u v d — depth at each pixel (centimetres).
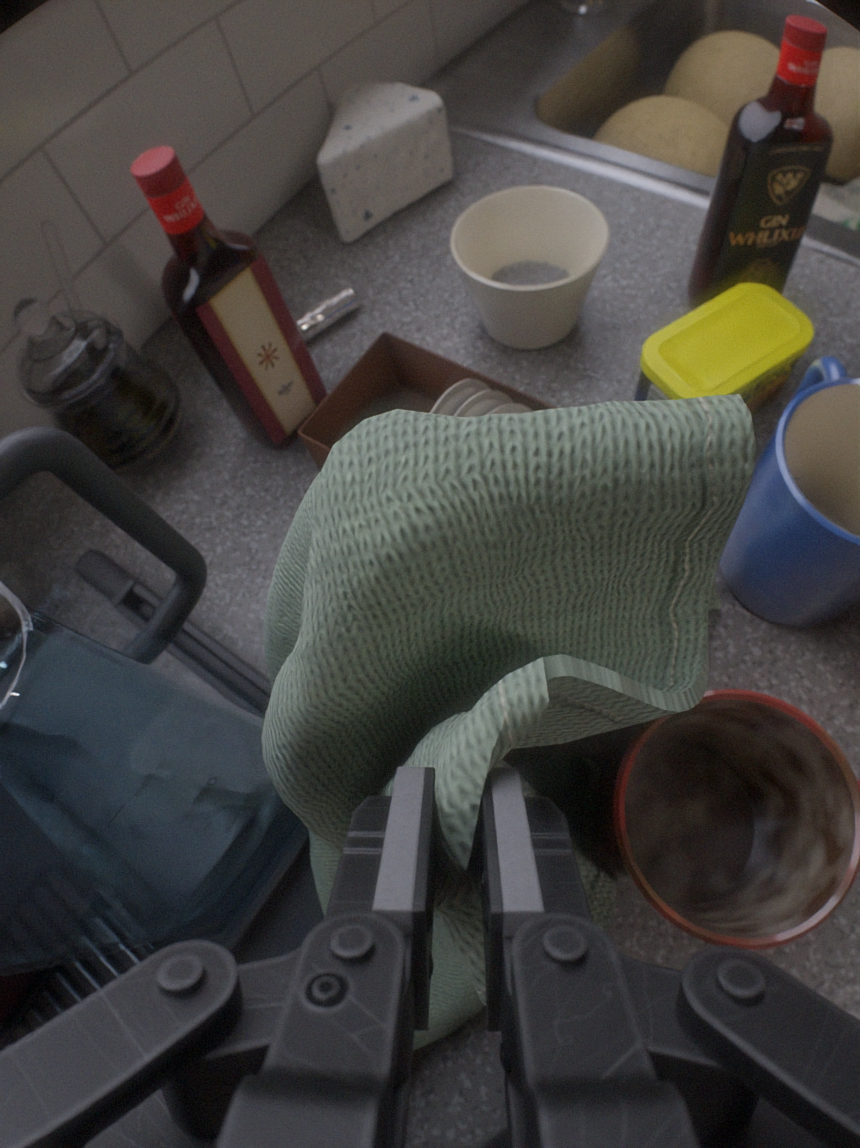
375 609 12.2
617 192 42.9
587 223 34.8
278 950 25.2
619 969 6.4
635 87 61.0
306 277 43.9
